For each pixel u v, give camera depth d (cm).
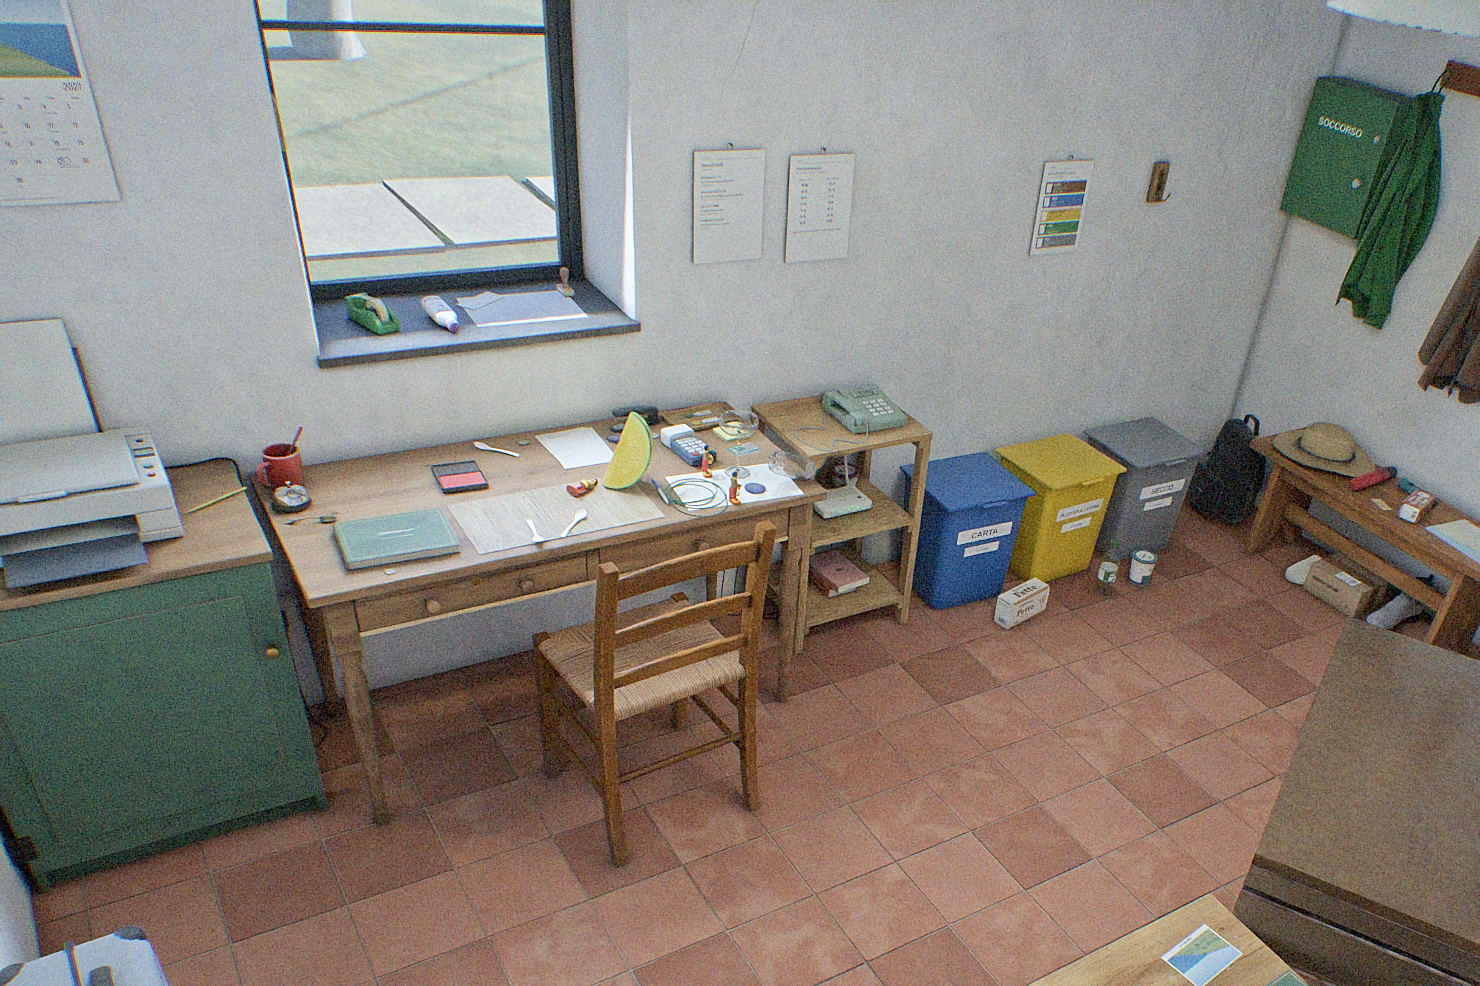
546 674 309.2
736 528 318.4
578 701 357.1
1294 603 454.8
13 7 224.6
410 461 309.4
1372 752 311.7
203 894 283.6
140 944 209.2
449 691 353.3
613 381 338.9
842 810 333.5
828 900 306.3
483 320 320.0
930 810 338.0
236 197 262.4
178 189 255.6
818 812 331.7
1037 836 334.9
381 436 309.8
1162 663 411.3
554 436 329.6
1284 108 430.0
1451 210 411.1
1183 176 420.4
